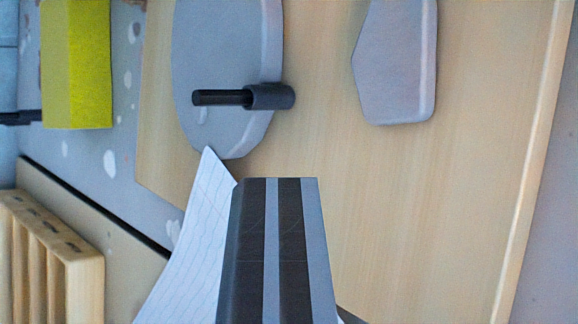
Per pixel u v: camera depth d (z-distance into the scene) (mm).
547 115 205
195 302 386
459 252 227
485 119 216
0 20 602
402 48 231
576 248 206
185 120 337
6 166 639
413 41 227
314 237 97
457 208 227
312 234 98
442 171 231
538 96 200
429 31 224
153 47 383
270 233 98
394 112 236
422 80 225
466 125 222
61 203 548
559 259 210
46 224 537
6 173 640
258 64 288
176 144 369
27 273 598
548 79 200
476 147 219
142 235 449
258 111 293
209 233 351
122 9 438
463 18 219
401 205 246
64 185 548
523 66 203
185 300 395
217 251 351
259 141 307
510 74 207
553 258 212
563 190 208
